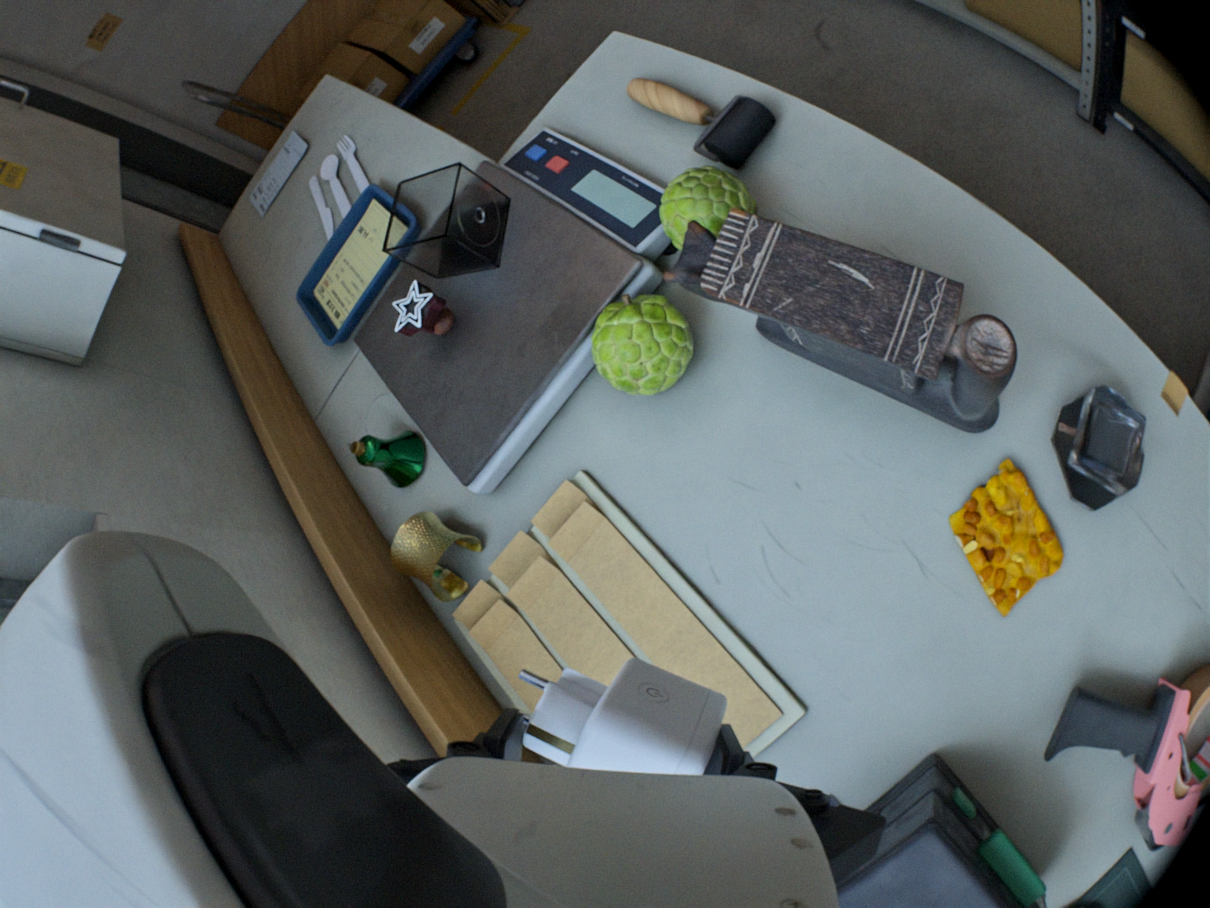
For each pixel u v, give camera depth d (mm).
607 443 531
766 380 463
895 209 415
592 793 130
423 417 588
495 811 117
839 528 415
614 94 585
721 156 488
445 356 585
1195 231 650
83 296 487
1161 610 246
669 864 93
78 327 503
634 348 446
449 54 1916
